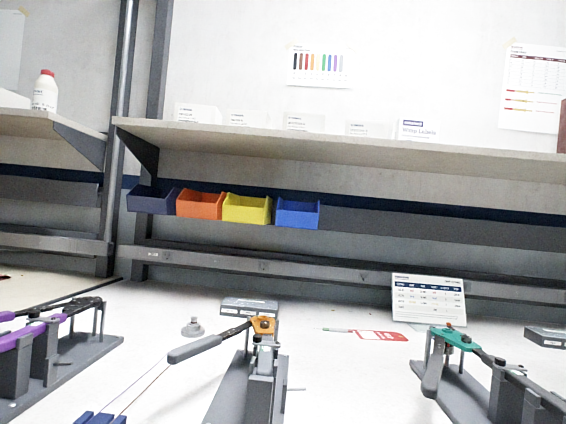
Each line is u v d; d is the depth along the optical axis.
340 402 0.430
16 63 1.056
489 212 0.982
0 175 0.981
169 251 0.936
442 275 0.930
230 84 1.022
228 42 1.023
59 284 0.869
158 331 0.613
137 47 1.037
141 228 0.984
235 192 1.021
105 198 0.990
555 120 0.972
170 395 0.409
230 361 0.519
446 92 0.990
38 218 1.052
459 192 0.987
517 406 0.387
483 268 0.983
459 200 0.987
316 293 1.007
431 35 0.992
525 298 0.887
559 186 0.973
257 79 1.018
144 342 0.558
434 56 0.992
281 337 0.645
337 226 0.931
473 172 0.915
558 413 0.314
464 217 0.986
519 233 0.906
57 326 0.409
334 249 1.005
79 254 0.983
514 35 0.980
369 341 0.669
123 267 1.038
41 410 0.356
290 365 0.525
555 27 0.974
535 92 0.975
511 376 0.381
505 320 0.944
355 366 0.544
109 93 1.041
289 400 0.424
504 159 0.729
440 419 0.413
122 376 0.442
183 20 1.030
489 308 0.982
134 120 0.750
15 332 0.364
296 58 1.011
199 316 0.723
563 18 0.973
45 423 0.336
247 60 1.020
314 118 0.790
